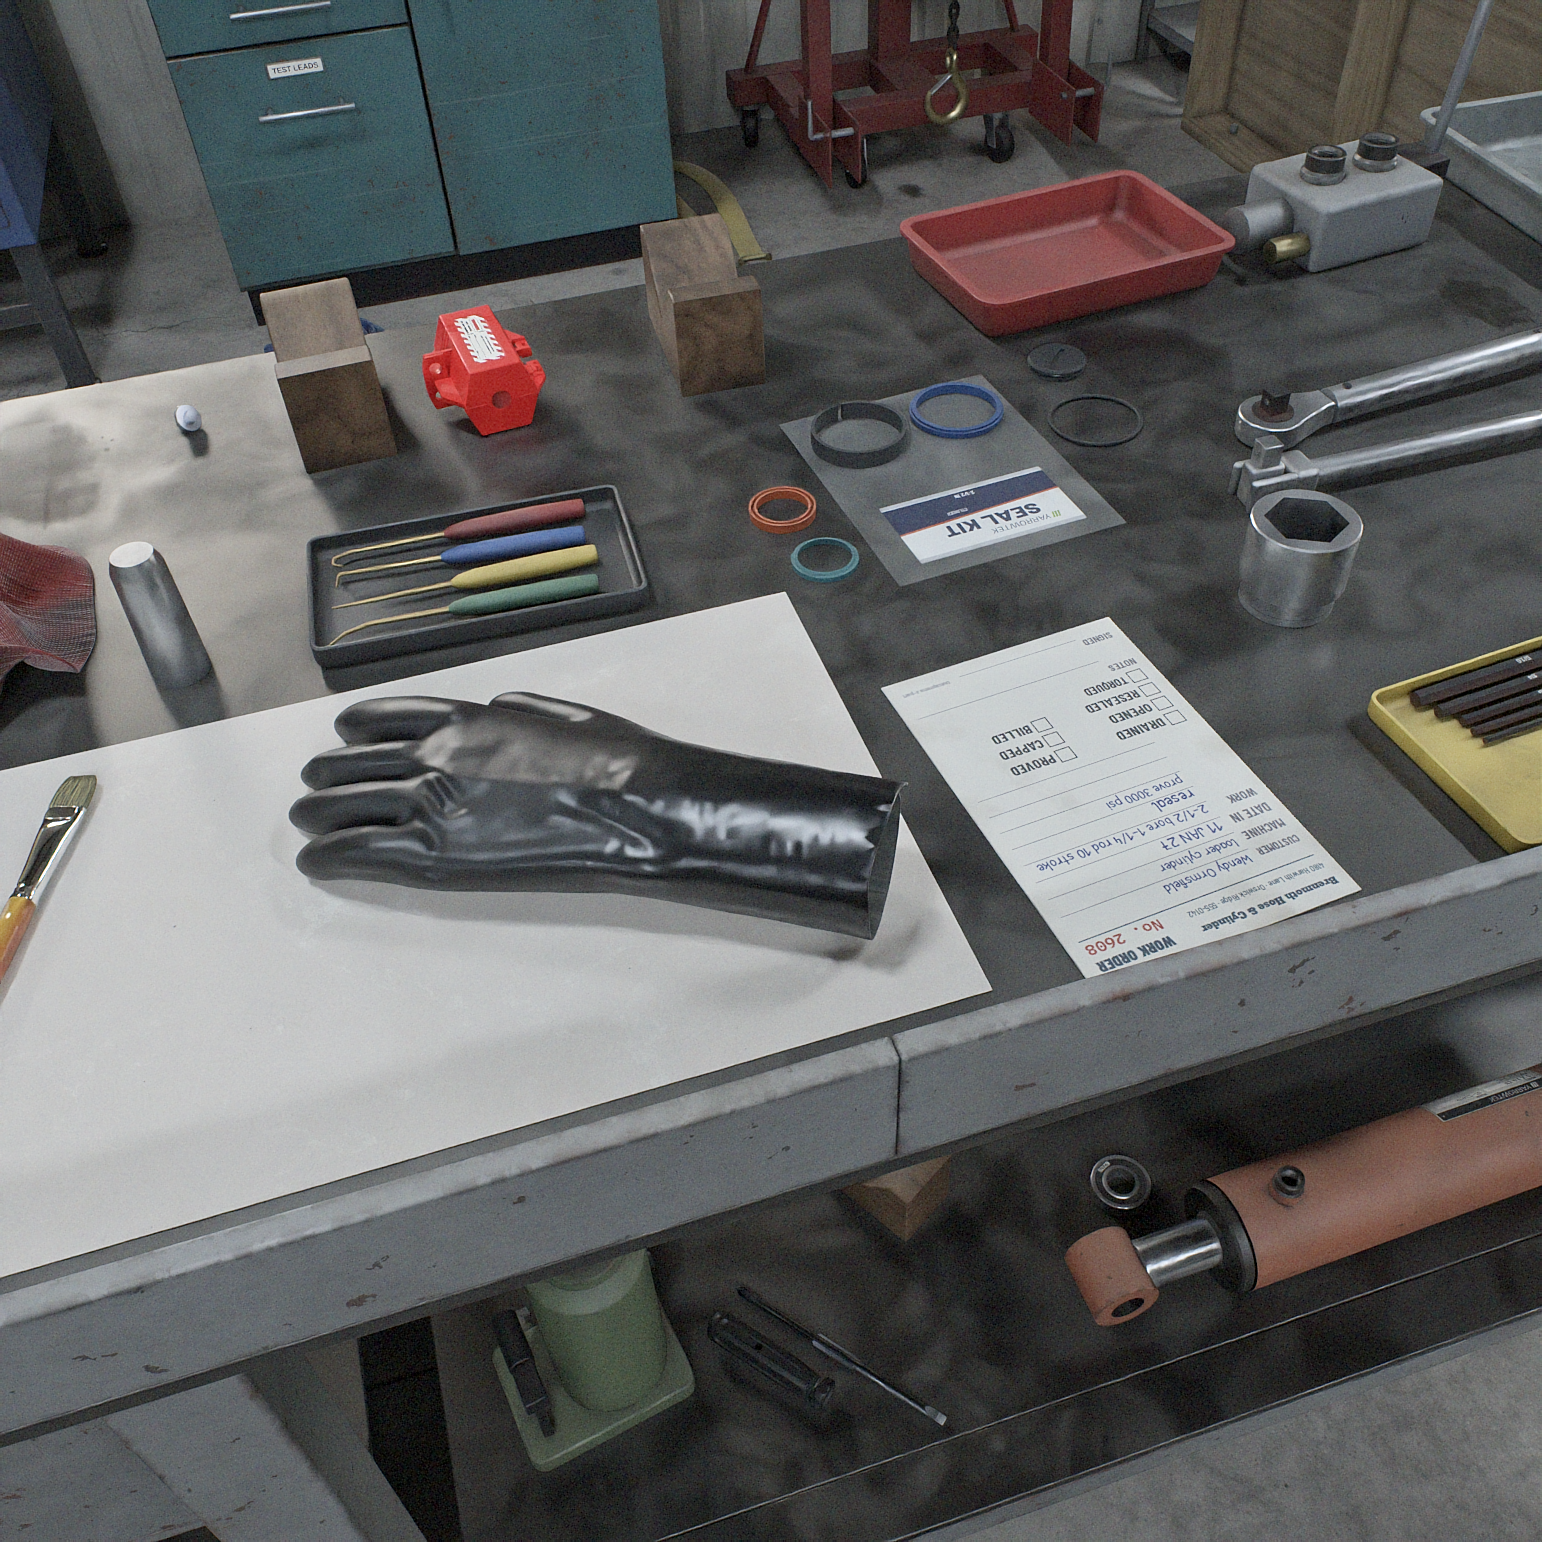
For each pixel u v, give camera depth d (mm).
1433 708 735
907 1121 553
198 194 3241
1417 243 1089
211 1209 566
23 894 671
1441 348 987
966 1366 1162
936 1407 1140
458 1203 497
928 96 3010
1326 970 573
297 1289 503
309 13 2485
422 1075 606
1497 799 689
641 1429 1137
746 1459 1118
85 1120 597
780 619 809
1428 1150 1181
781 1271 1225
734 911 633
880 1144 559
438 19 2552
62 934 669
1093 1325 1181
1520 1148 1188
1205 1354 1160
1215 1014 570
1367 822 685
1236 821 687
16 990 647
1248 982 560
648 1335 1084
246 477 936
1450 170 1159
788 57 3427
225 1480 671
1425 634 778
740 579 838
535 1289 1015
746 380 987
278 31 2490
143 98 3077
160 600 754
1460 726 725
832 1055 523
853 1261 1228
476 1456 1128
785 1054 607
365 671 794
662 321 1000
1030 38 3372
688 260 1007
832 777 630
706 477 914
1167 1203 1254
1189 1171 1274
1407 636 778
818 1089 518
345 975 645
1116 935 642
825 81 2978
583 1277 999
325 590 842
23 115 2640
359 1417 1153
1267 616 788
